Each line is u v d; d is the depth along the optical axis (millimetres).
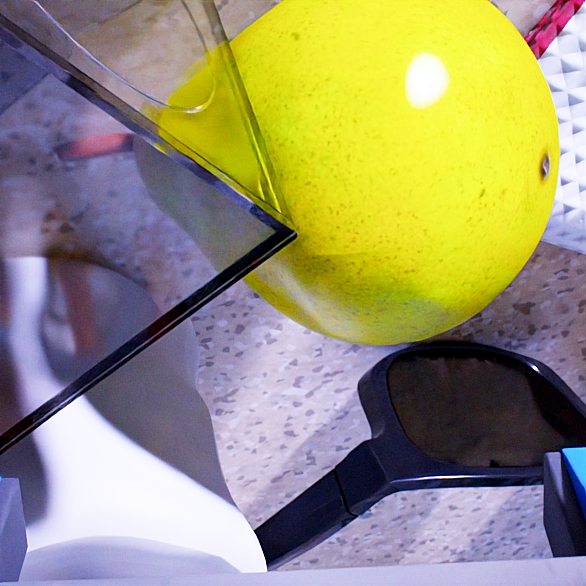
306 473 424
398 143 252
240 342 375
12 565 162
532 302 392
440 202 255
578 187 346
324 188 254
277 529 373
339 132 253
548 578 109
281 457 416
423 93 253
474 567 111
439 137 253
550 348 409
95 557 299
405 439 364
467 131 255
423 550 472
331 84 255
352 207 254
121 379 316
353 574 111
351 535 455
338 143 253
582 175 344
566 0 313
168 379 327
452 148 254
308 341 381
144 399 316
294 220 258
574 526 152
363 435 418
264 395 393
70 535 290
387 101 253
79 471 294
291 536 369
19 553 166
